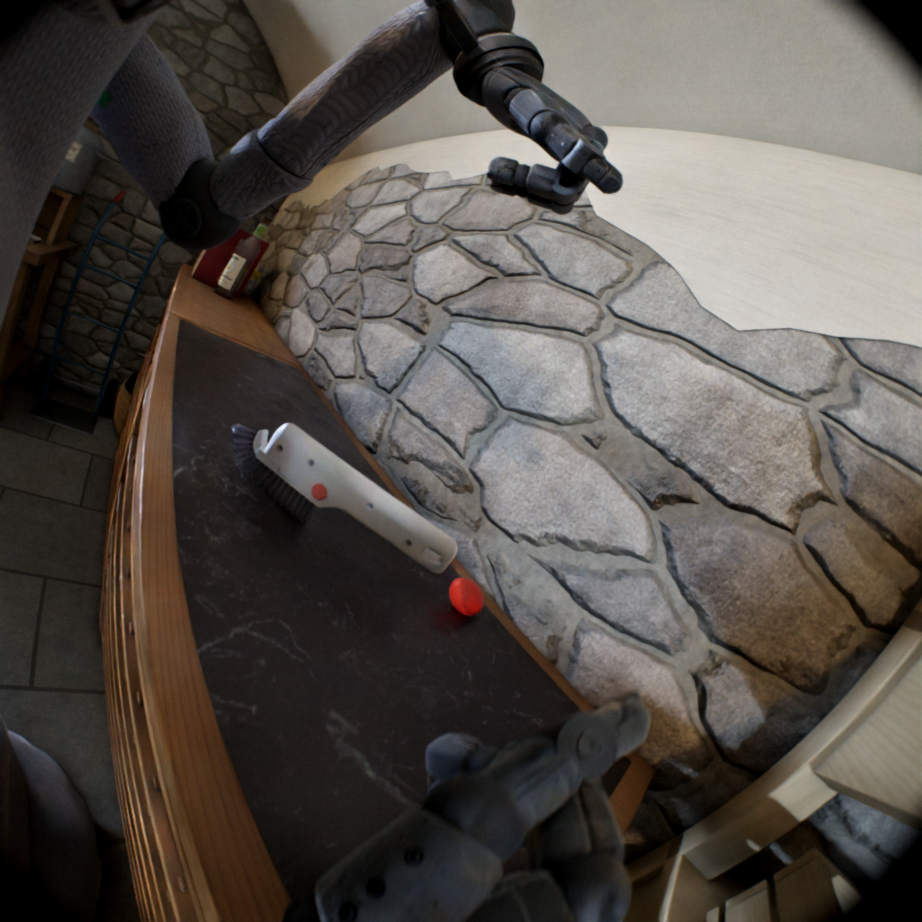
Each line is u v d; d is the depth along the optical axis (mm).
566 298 463
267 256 1540
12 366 1050
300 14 850
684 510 319
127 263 1453
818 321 251
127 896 310
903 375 188
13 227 121
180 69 1030
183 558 206
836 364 236
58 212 918
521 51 161
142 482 234
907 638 136
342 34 809
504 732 230
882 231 200
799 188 265
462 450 512
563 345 451
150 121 181
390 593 322
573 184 176
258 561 255
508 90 170
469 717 230
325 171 1442
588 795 66
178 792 91
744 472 287
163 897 168
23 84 78
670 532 323
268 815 104
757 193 303
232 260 1015
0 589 614
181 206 239
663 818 225
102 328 1532
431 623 314
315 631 230
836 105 198
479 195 637
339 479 317
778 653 222
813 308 255
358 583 308
